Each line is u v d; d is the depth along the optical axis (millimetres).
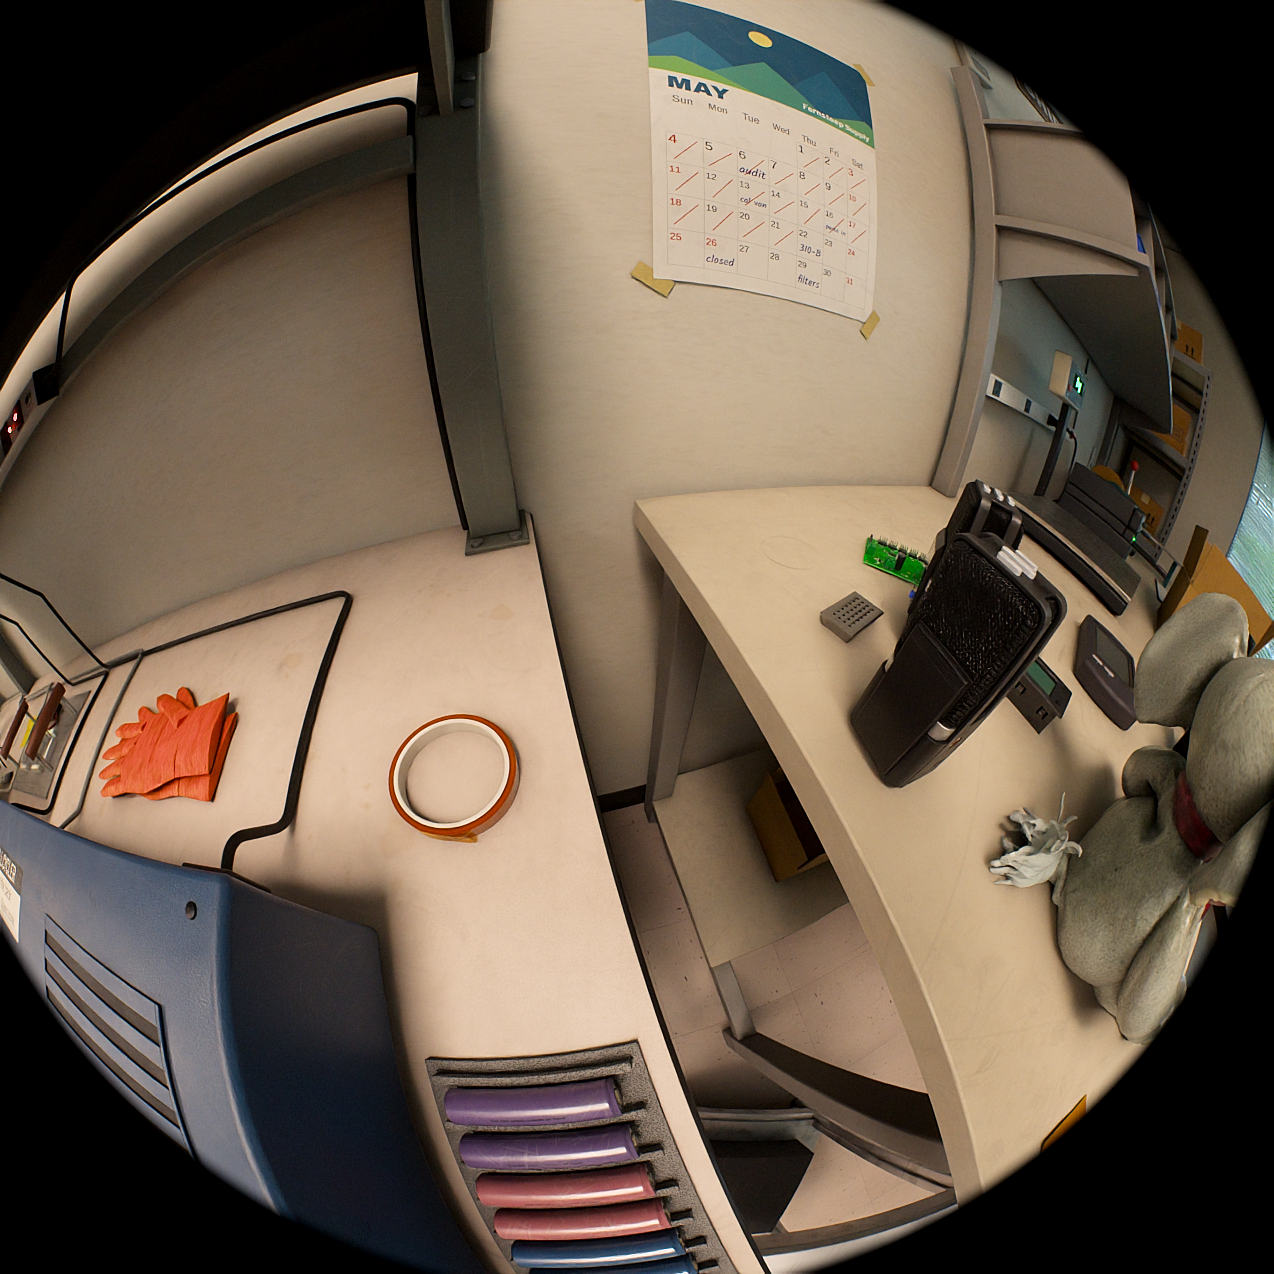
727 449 426
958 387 384
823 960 647
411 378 291
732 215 233
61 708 159
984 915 100
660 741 662
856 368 374
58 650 216
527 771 193
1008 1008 52
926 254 248
